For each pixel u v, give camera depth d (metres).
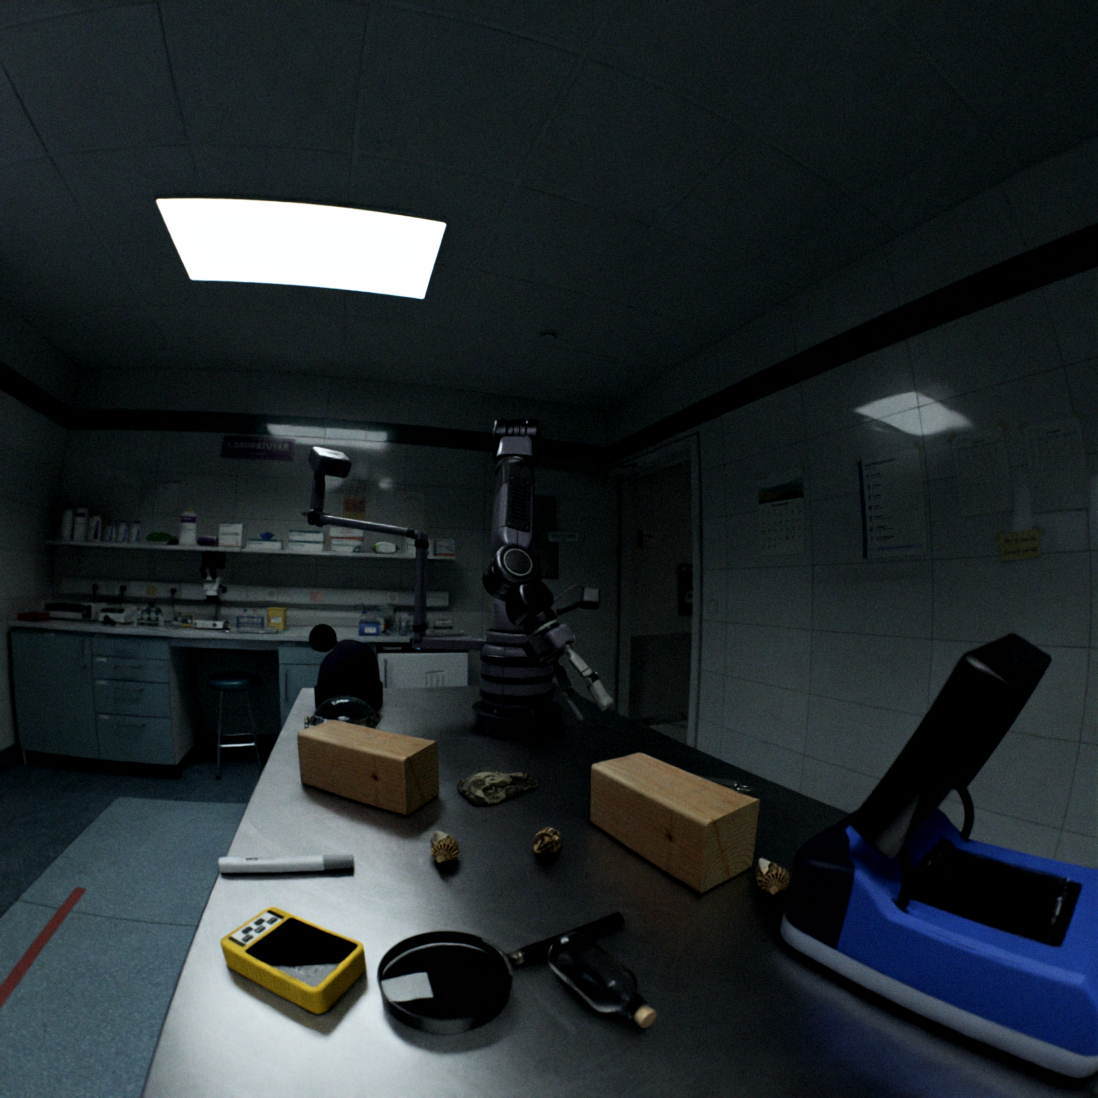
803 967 0.291
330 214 1.609
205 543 2.711
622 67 1.007
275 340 2.660
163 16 0.613
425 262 1.991
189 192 1.346
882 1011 0.217
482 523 3.612
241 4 0.667
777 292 2.106
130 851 1.479
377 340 2.773
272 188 1.431
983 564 1.301
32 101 0.661
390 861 0.485
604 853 0.521
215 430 2.962
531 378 3.398
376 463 3.361
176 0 0.580
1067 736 0.941
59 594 2.494
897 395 1.624
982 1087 0.114
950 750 0.237
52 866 1.179
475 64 1.006
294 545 2.894
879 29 0.670
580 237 1.846
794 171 1.316
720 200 1.538
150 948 0.990
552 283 2.208
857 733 1.746
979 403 1.294
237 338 2.576
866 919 0.261
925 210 1.314
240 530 2.776
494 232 1.826
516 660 1.001
